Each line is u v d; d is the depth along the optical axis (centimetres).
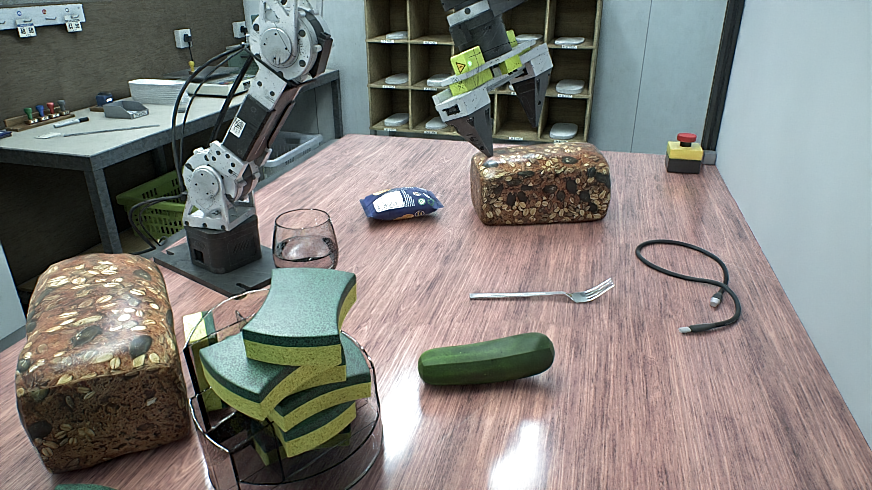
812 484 52.9
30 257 242.2
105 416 52.6
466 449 56.8
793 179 85.8
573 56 317.7
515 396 63.9
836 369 65.7
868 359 58.9
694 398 63.6
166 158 311.1
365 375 50.6
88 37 256.8
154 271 67.8
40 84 237.7
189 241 88.8
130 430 54.2
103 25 263.6
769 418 60.7
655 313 79.3
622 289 85.2
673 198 119.0
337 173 134.0
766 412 61.5
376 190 123.6
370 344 72.8
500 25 67.2
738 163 118.0
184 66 316.3
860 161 65.3
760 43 111.4
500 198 103.3
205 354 44.1
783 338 73.9
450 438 58.2
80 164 192.8
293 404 47.7
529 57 71.7
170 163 314.4
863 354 60.0
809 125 81.7
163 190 293.4
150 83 262.7
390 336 74.4
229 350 44.5
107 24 265.6
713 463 55.2
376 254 95.8
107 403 52.2
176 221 264.9
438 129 323.4
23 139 210.2
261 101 76.4
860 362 60.5
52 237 250.9
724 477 53.7
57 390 50.0
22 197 235.8
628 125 325.0
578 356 70.5
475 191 108.1
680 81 309.2
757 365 68.8
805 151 82.2
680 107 314.1
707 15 294.0
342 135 371.9
